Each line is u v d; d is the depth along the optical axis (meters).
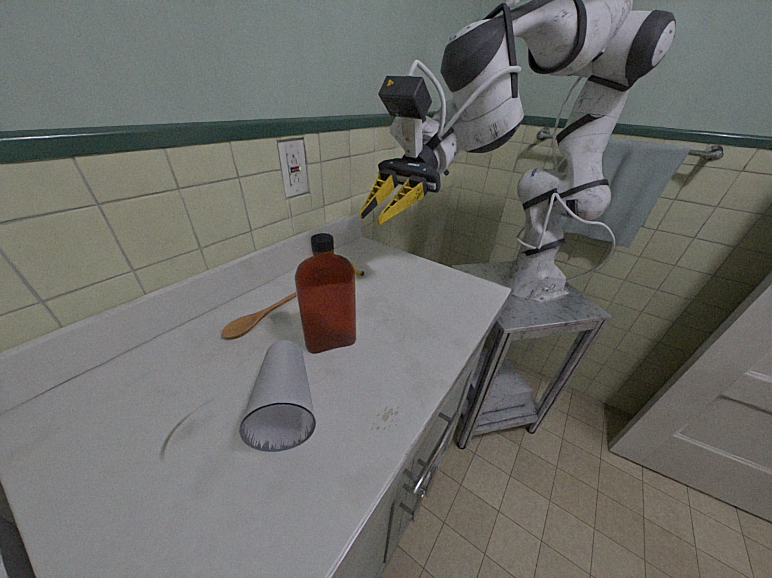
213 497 0.336
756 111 0.837
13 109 0.338
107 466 0.357
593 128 0.722
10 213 0.359
